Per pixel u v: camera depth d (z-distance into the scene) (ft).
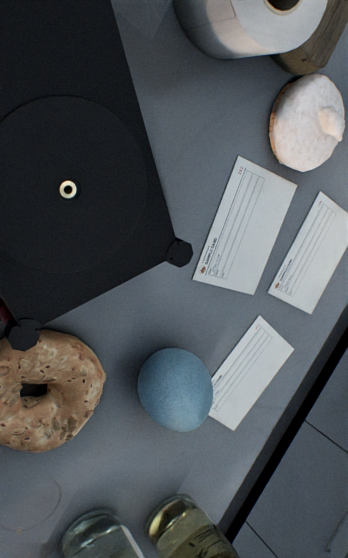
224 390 1.438
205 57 1.040
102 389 1.196
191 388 1.102
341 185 1.414
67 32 0.719
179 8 0.952
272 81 1.155
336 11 1.042
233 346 1.399
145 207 0.892
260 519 6.162
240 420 1.529
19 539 1.216
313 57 1.051
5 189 0.744
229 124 1.131
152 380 1.109
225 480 1.601
